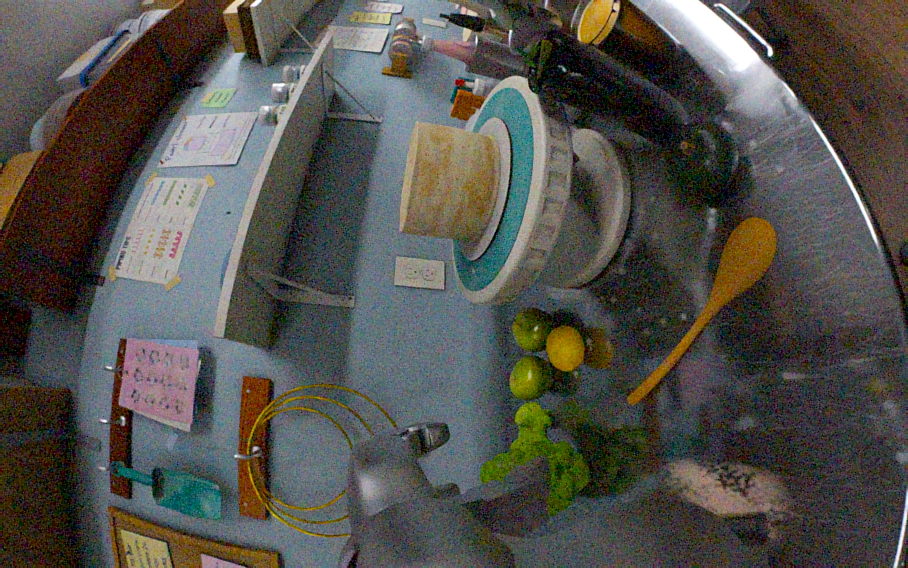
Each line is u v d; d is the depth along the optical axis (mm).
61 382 348
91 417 357
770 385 127
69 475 285
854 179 67
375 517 75
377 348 578
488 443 563
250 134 668
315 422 504
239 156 640
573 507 312
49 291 332
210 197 589
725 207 179
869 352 58
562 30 248
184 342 454
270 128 687
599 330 342
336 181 677
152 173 565
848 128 263
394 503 89
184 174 588
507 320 618
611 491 260
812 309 102
